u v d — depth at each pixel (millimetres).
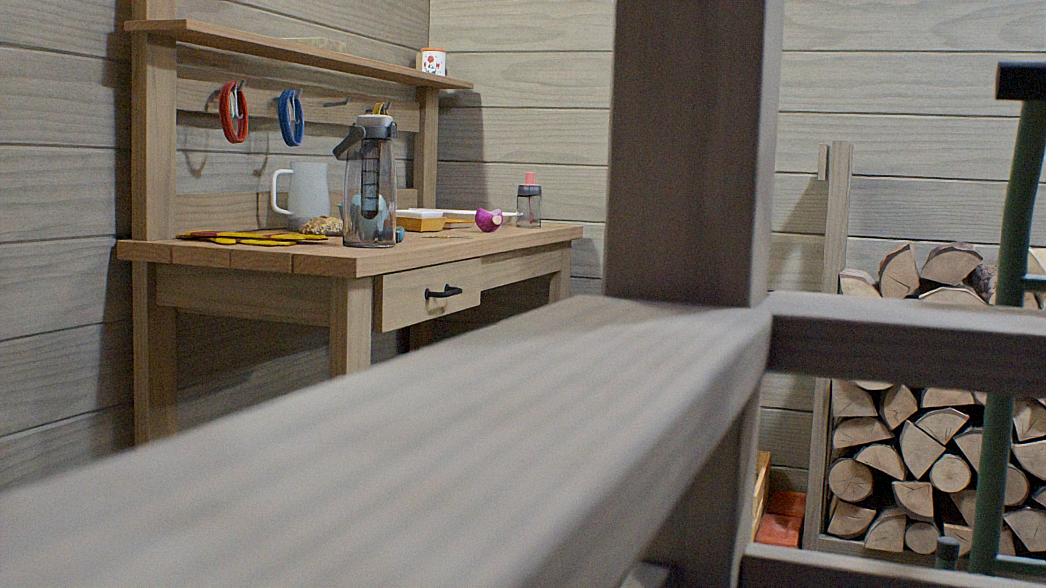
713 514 605
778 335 566
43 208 1802
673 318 529
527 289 3175
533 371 379
